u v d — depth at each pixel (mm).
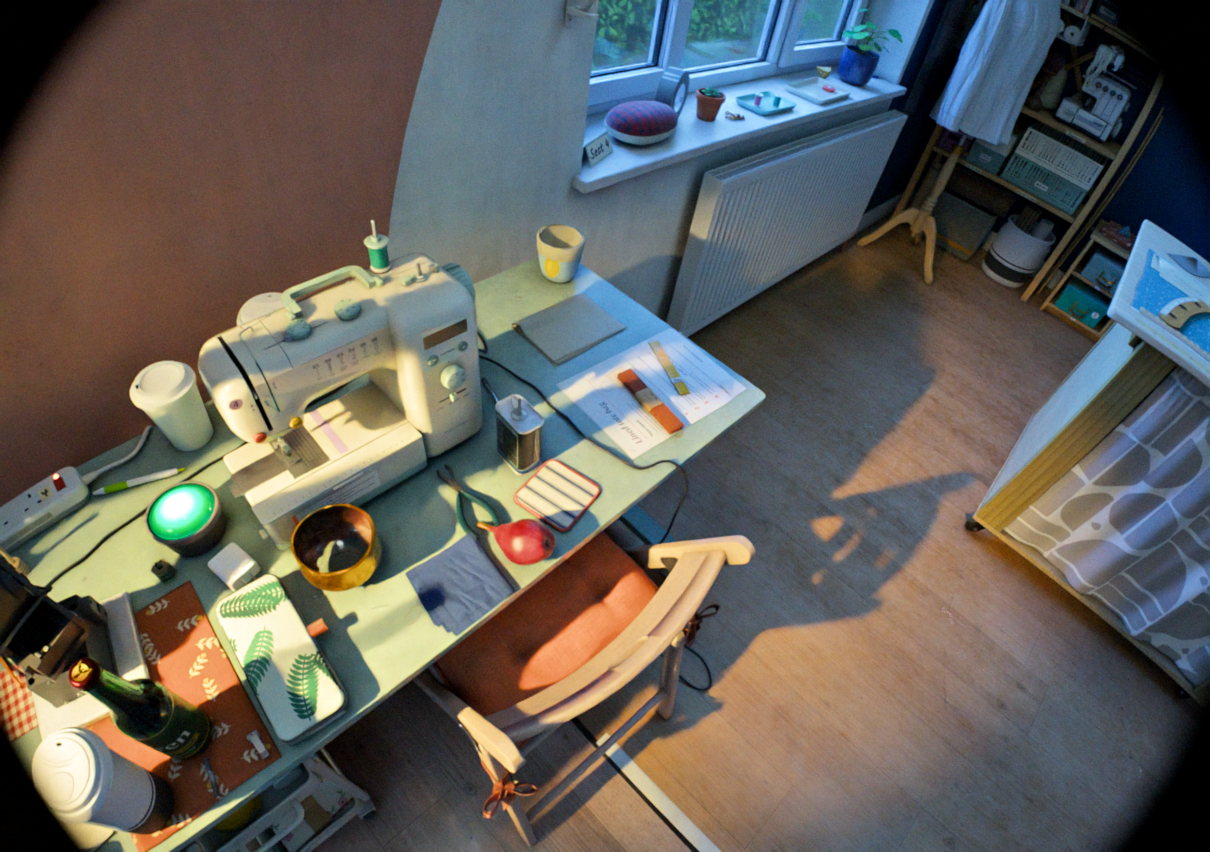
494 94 1057
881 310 2656
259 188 860
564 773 1283
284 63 768
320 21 765
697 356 1141
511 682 879
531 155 1217
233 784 582
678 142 1547
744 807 1274
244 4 679
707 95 1618
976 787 1338
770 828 1248
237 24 690
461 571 786
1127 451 1358
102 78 608
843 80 2191
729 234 1872
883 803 1302
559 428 979
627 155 1452
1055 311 2862
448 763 1266
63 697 576
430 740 1292
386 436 815
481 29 951
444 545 813
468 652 901
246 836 779
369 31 824
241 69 732
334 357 674
